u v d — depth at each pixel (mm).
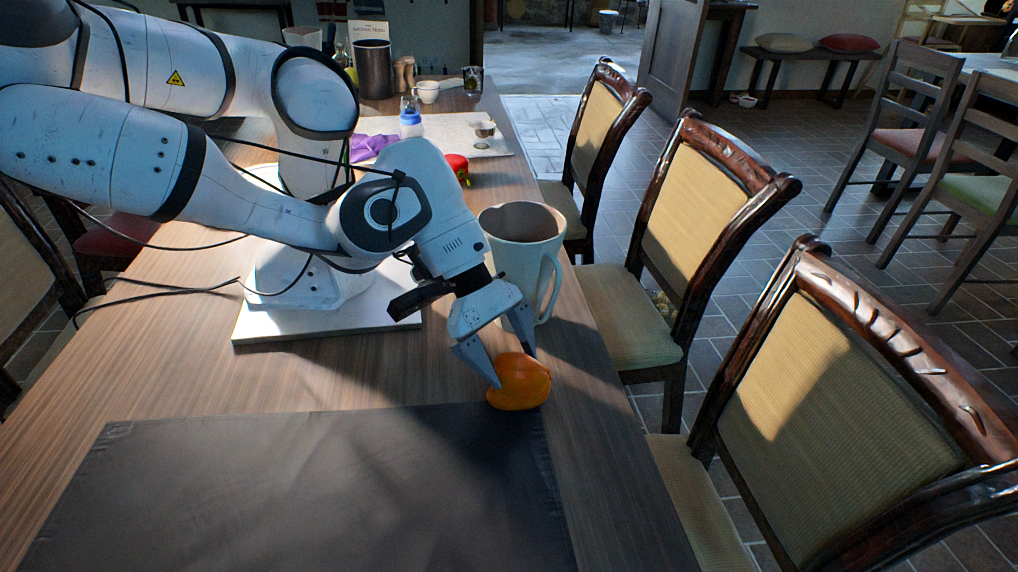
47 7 501
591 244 1855
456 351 683
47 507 613
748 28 4464
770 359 863
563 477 667
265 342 853
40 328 1991
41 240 1249
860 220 2928
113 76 614
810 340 791
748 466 881
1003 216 1960
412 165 659
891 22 4588
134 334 858
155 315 898
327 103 690
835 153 3760
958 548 1403
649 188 1465
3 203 1189
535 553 587
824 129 4184
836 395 735
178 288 962
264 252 904
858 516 685
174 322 885
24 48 498
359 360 826
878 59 4405
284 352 835
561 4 7526
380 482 652
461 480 658
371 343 859
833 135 4074
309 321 877
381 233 616
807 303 818
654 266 1444
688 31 3833
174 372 793
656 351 1298
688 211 1299
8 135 472
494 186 1357
